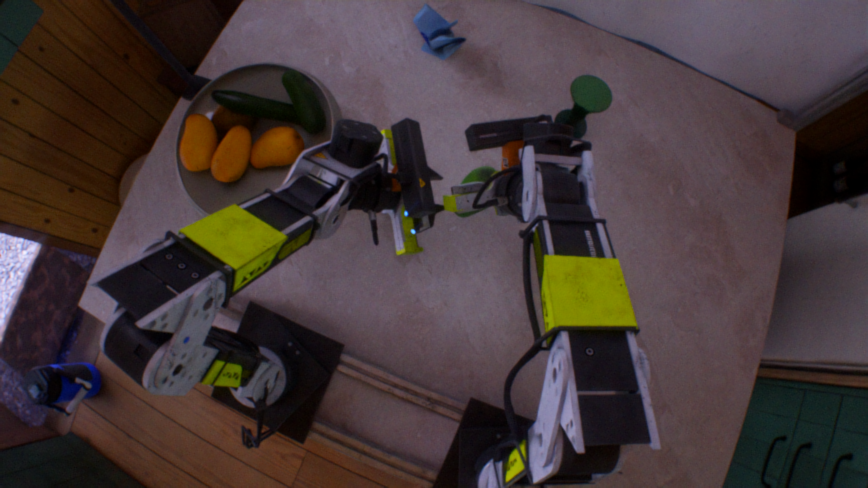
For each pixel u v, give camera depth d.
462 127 0.817
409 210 0.521
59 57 0.946
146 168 0.809
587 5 0.828
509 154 0.558
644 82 0.839
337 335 0.735
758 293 0.739
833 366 0.983
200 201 0.744
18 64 0.841
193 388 1.497
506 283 0.752
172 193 0.795
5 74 0.818
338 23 0.876
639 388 0.279
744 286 0.743
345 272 0.759
